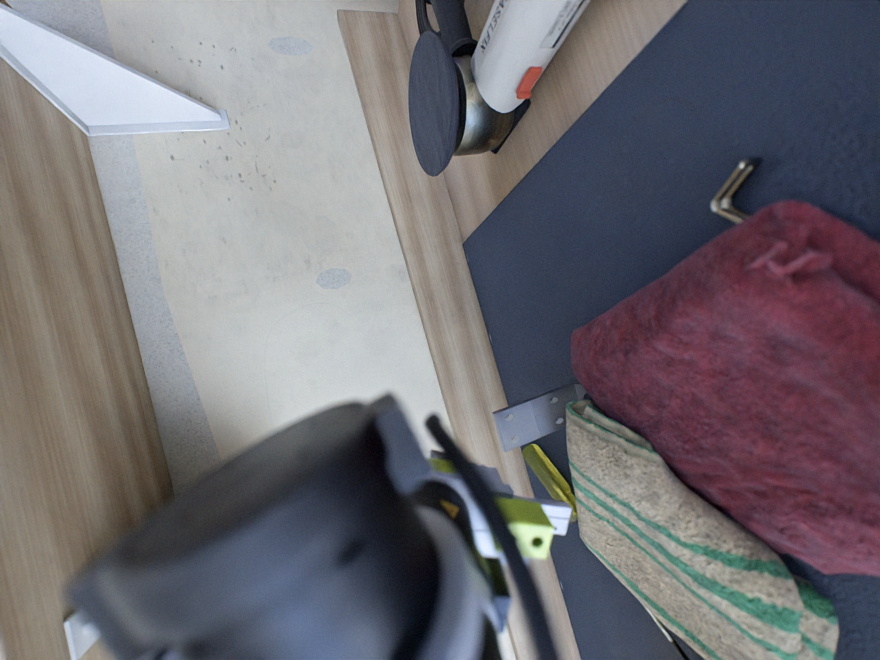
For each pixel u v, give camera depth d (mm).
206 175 464
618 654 404
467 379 521
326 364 480
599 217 269
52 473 260
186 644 54
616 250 262
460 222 539
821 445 150
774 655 191
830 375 137
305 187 502
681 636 254
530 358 422
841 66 137
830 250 136
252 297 462
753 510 195
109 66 365
